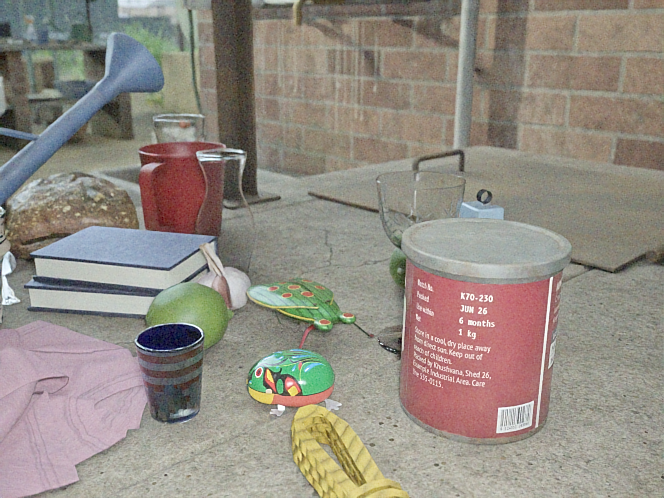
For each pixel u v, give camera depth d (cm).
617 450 44.9
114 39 77.2
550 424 47.9
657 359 57.6
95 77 599.6
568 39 152.0
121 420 46.9
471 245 45.5
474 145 176.6
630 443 45.7
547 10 154.2
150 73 77.9
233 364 56.5
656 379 54.2
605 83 148.0
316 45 212.2
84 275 66.4
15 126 527.0
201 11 254.0
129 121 586.6
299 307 58.4
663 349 59.4
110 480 41.8
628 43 142.6
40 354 56.7
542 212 101.9
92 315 66.2
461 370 44.1
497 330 42.8
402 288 70.5
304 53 217.1
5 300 69.5
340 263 81.4
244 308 68.0
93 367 54.0
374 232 94.2
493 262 42.1
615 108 147.5
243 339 61.1
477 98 172.9
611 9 143.7
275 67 229.2
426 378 45.9
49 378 52.4
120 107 578.1
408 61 186.7
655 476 42.3
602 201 108.8
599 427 47.6
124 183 219.0
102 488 41.2
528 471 42.8
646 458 44.1
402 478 42.0
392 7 186.9
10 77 513.0
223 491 40.8
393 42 189.2
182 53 749.8
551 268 42.2
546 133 160.8
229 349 59.2
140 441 45.8
